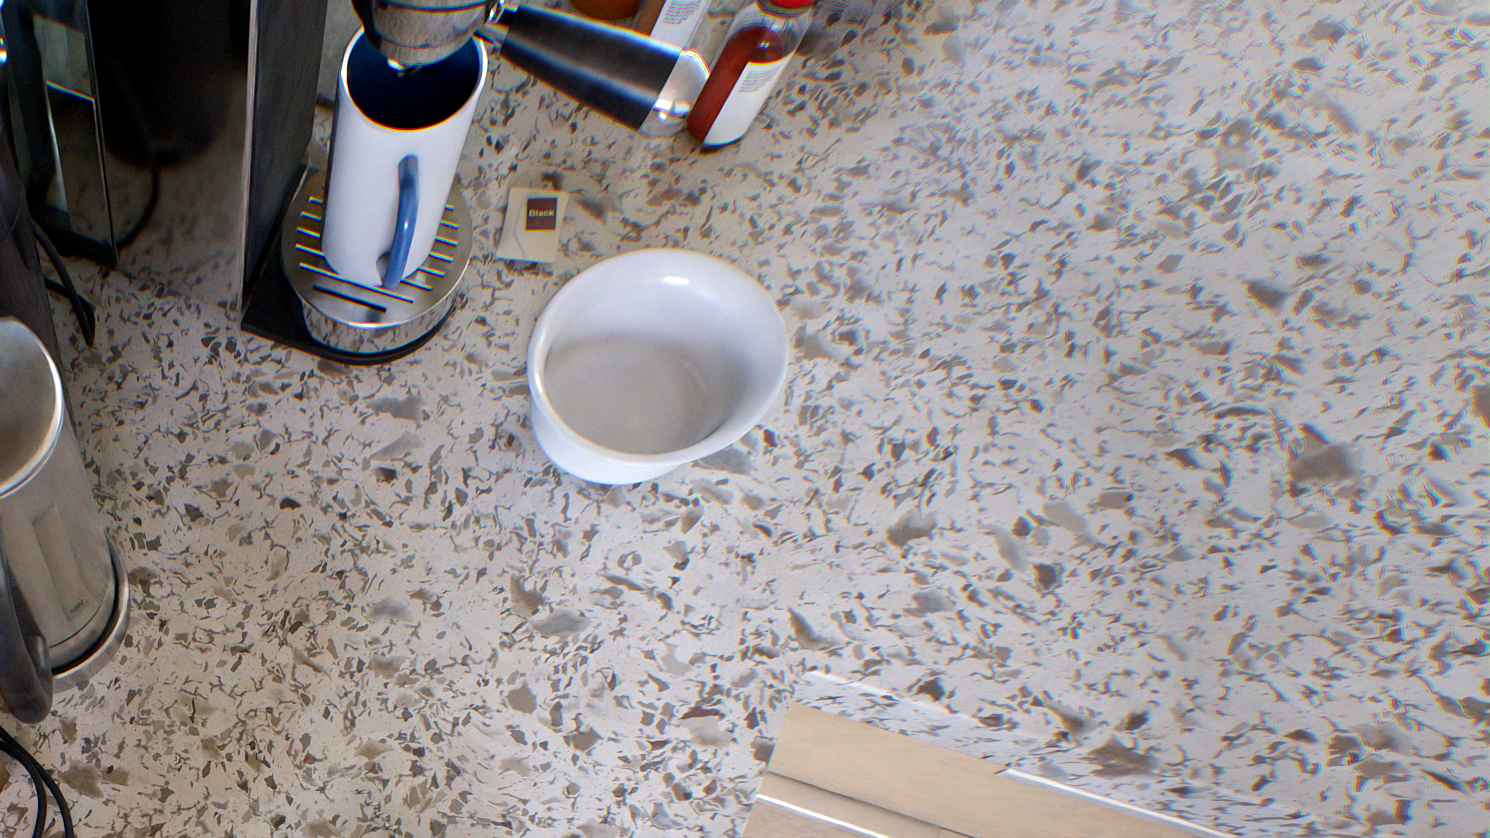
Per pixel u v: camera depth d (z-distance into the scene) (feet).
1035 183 2.191
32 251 1.642
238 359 2.170
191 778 1.928
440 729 1.940
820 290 2.154
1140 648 1.938
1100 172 2.190
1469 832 1.842
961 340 2.111
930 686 1.932
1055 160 2.202
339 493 2.082
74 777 1.935
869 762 2.310
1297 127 2.194
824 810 2.494
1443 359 2.059
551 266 2.197
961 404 2.076
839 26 2.306
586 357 2.094
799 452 2.065
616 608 1.994
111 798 1.921
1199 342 2.088
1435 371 2.053
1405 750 1.879
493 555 2.033
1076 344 2.098
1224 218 2.152
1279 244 2.132
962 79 2.260
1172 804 1.953
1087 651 1.940
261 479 2.096
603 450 1.865
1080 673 1.930
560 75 1.659
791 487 2.046
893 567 1.995
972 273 2.147
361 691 1.966
